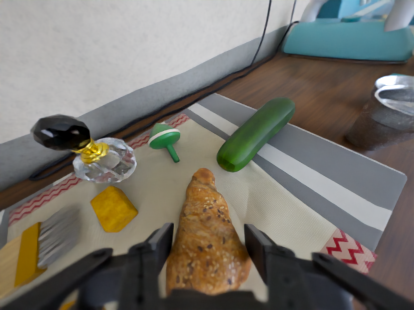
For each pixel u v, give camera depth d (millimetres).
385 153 166
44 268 121
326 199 133
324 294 54
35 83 174
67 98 202
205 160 180
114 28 187
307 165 159
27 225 154
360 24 289
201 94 323
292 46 379
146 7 194
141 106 282
